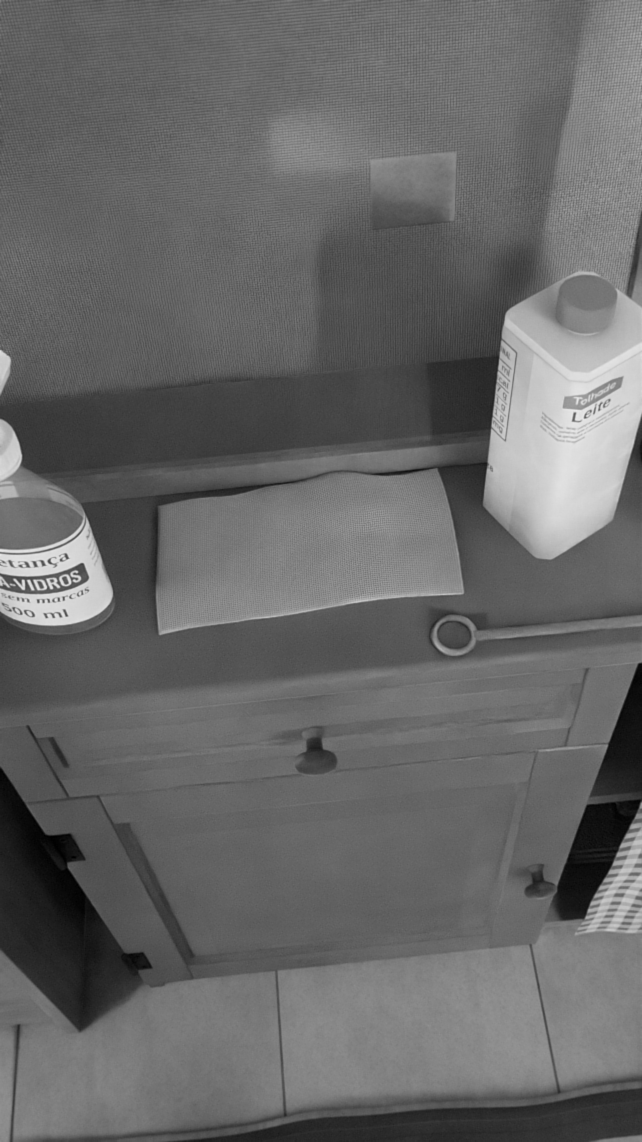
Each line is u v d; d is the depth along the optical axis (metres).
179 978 1.309
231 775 0.872
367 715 0.816
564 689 0.819
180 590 0.770
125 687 0.734
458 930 1.275
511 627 0.738
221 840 0.981
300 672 0.734
